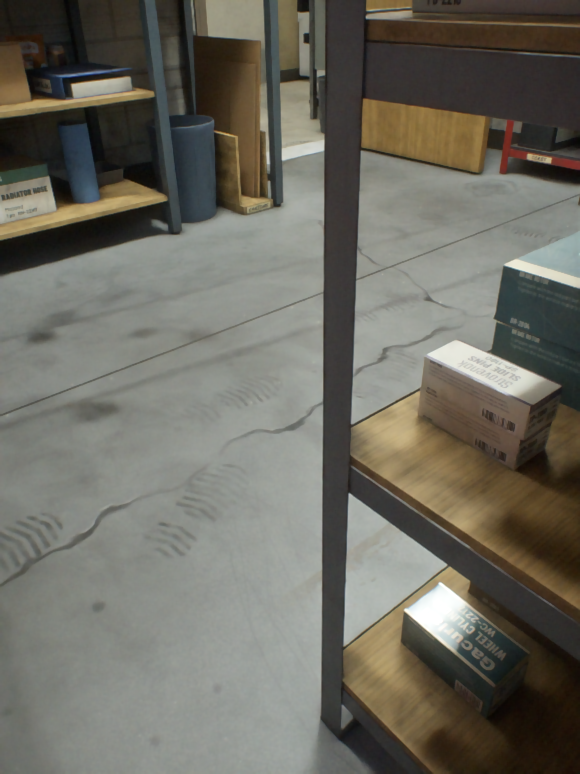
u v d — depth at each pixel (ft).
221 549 3.620
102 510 3.911
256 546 3.632
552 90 1.059
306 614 3.239
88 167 7.431
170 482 4.111
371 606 3.269
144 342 5.700
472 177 9.905
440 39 1.185
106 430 4.603
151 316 6.134
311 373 5.186
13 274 7.099
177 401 4.894
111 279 6.914
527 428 1.732
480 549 1.607
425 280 6.678
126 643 3.126
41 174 7.104
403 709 2.403
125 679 2.966
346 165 1.470
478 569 1.637
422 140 10.535
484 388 1.785
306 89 17.783
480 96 1.162
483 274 6.769
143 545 3.661
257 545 3.638
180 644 3.113
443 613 2.520
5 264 7.356
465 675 2.361
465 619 2.494
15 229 6.859
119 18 8.567
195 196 8.259
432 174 10.112
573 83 1.030
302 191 9.516
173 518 3.837
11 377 5.253
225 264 7.191
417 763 2.273
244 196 8.969
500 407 1.764
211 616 3.243
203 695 2.890
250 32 17.700
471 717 2.371
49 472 4.226
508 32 1.084
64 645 3.126
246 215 8.636
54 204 7.329
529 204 8.710
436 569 3.460
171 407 4.827
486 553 1.595
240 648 3.085
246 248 7.595
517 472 1.816
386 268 6.994
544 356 2.077
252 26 17.666
